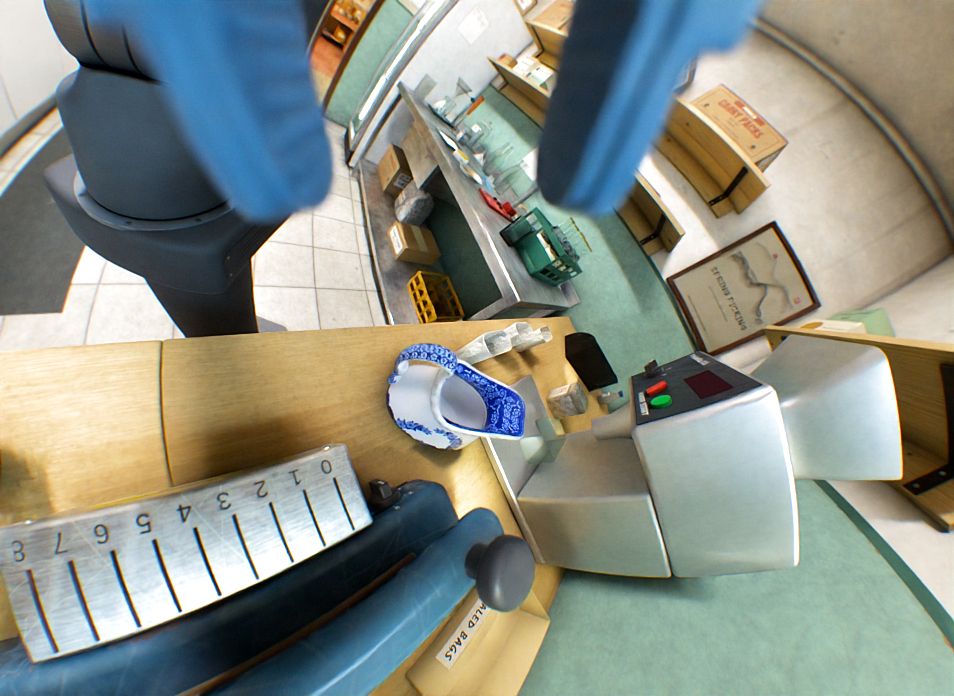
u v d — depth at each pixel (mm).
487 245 605
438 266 1503
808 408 90
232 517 56
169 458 63
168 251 96
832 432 71
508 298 574
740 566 84
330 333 198
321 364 179
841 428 65
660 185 718
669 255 741
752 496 94
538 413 392
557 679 96
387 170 1339
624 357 890
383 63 1066
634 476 187
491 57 907
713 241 621
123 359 56
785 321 456
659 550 136
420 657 87
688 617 105
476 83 1163
